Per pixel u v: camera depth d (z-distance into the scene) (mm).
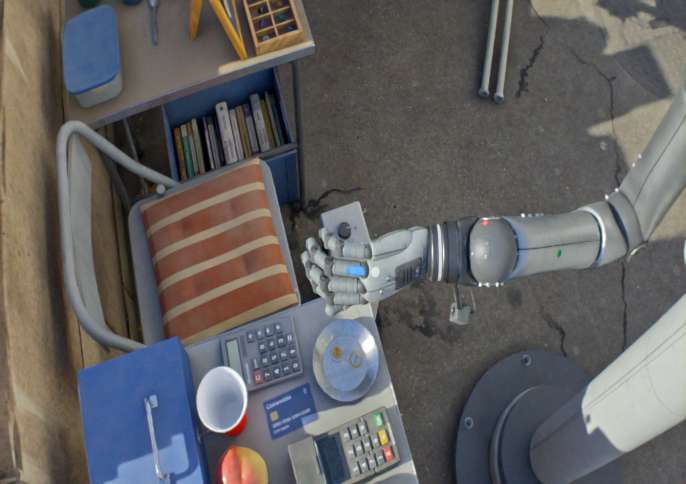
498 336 1814
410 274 768
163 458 873
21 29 1198
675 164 776
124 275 1794
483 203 1970
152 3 1392
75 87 1230
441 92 2120
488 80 2106
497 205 1968
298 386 1004
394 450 943
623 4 2306
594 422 1155
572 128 2081
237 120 1983
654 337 930
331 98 2104
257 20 1359
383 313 1836
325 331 1020
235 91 1901
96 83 1231
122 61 1335
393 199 1970
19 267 976
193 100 1863
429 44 2195
